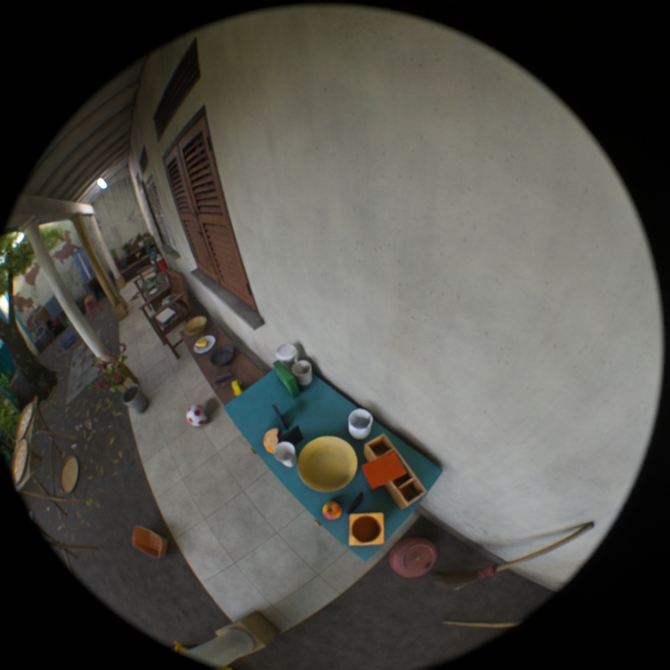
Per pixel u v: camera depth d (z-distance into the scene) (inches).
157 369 95.69
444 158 9.98
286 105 13.98
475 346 16.19
